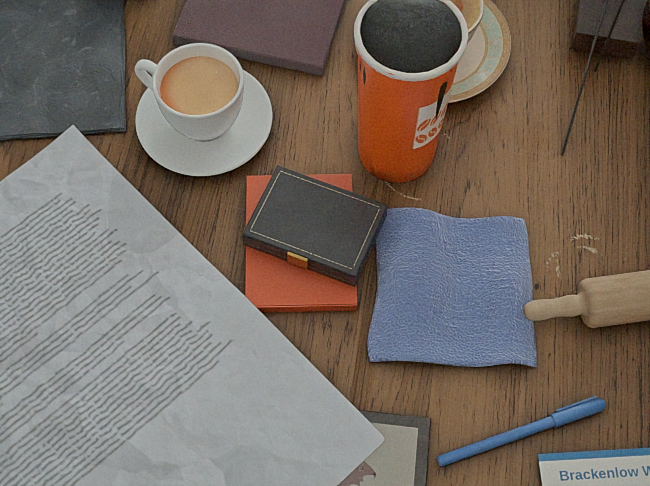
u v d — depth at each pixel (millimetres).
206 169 952
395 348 879
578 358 887
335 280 905
